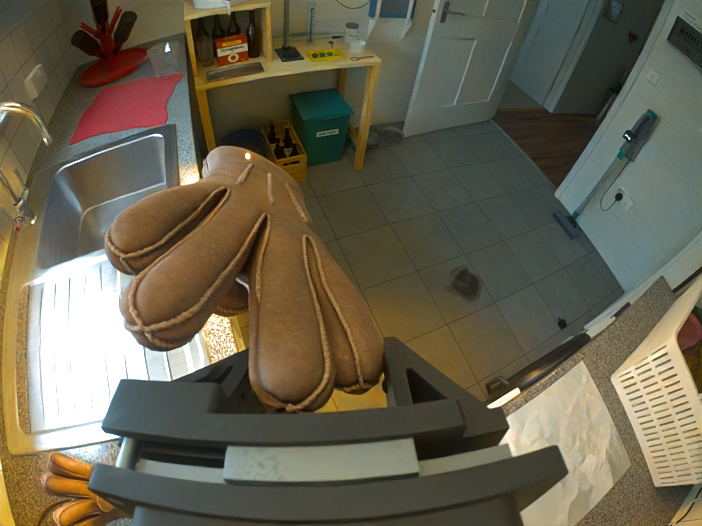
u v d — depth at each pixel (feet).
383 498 0.168
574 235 6.574
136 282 0.271
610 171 5.323
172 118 3.025
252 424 0.216
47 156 2.650
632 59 8.848
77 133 2.859
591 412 1.776
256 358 0.320
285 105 6.711
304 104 6.150
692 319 1.886
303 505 0.166
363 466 0.195
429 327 5.298
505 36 6.396
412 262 5.954
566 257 6.430
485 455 0.206
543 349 5.214
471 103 7.998
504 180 7.535
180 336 0.276
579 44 7.832
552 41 8.656
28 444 1.265
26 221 2.090
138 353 1.778
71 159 2.619
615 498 1.406
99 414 1.526
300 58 4.740
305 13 5.105
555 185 7.762
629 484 1.449
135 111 3.091
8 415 1.317
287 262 0.440
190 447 0.229
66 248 2.550
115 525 1.171
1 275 1.844
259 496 0.171
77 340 1.743
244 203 0.491
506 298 5.724
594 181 6.267
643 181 5.021
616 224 5.984
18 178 1.983
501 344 5.221
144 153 2.963
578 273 6.227
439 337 5.215
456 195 7.021
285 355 0.304
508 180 7.559
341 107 6.190
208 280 0.321
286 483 0.190
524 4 5.715
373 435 0.206
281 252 0.452
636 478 1.467
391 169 7.246
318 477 0.190
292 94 6.338
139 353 1.779
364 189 6.820
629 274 5.894
